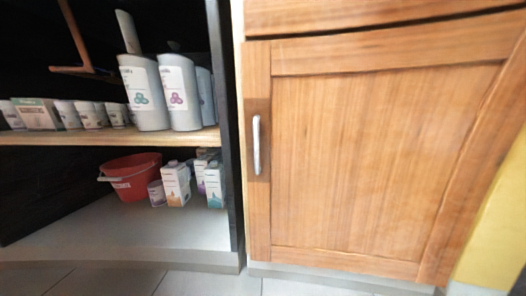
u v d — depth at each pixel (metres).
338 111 0.264
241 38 0.258
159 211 0.578
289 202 0.329
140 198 0.652
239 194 0.417
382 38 0.226
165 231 0.486
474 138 0.253
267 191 0.320
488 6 0.210
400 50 0.228
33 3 0.475
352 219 0.325
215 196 0.565
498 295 0.360
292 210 0.334
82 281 0.450
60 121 0.441
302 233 0.349
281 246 0.363
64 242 0.472
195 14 0.479
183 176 0.598
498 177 0.289
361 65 0.237
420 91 0.245
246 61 0.251
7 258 0.490
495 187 0.293
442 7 0.212
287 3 0.224
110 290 0.423
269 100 0.265
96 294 0.418
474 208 0.286
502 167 0.285
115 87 0.733
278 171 0.309
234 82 0.355
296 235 0.353
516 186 0.288
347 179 0.299
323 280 0.408
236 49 0.264
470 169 0.268
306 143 0.286
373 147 0.276
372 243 0.337
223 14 0.277
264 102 0.267
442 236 0.309
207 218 0.534
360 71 0.241
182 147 0.960
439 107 0.249
